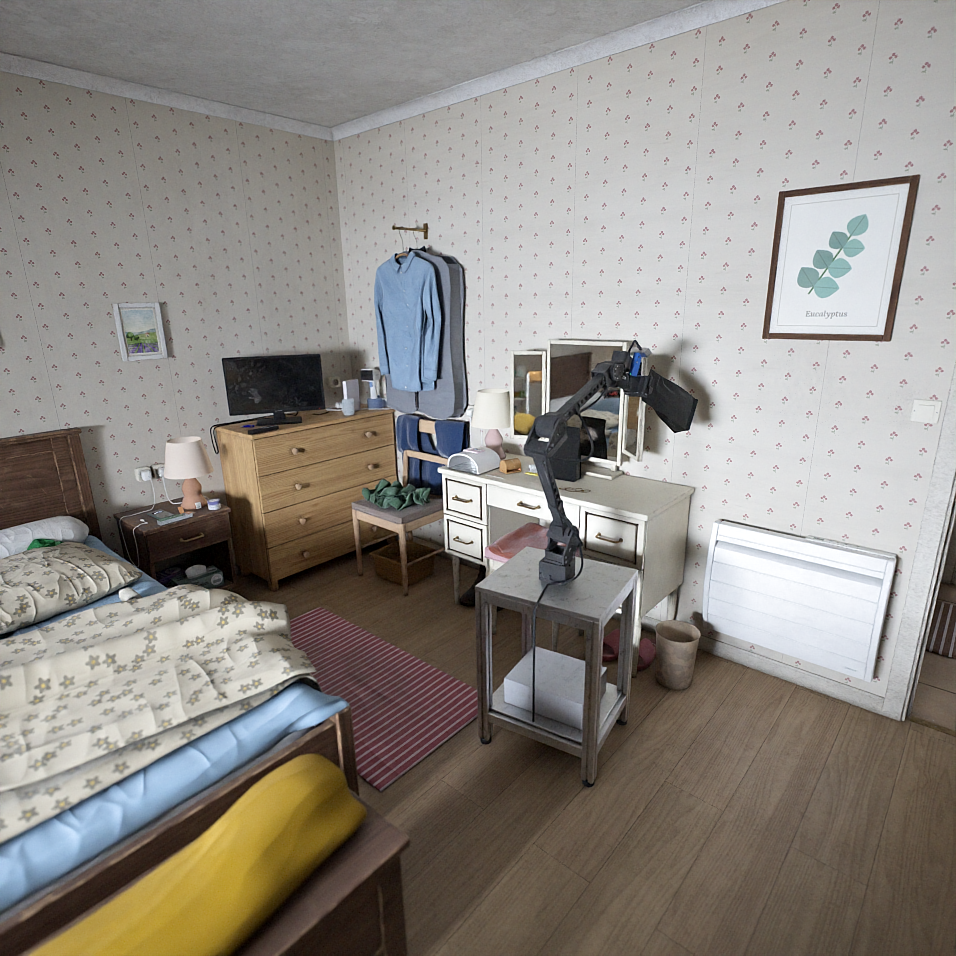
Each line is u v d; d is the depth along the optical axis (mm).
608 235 2543
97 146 2669
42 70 2467
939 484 1974
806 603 2241
